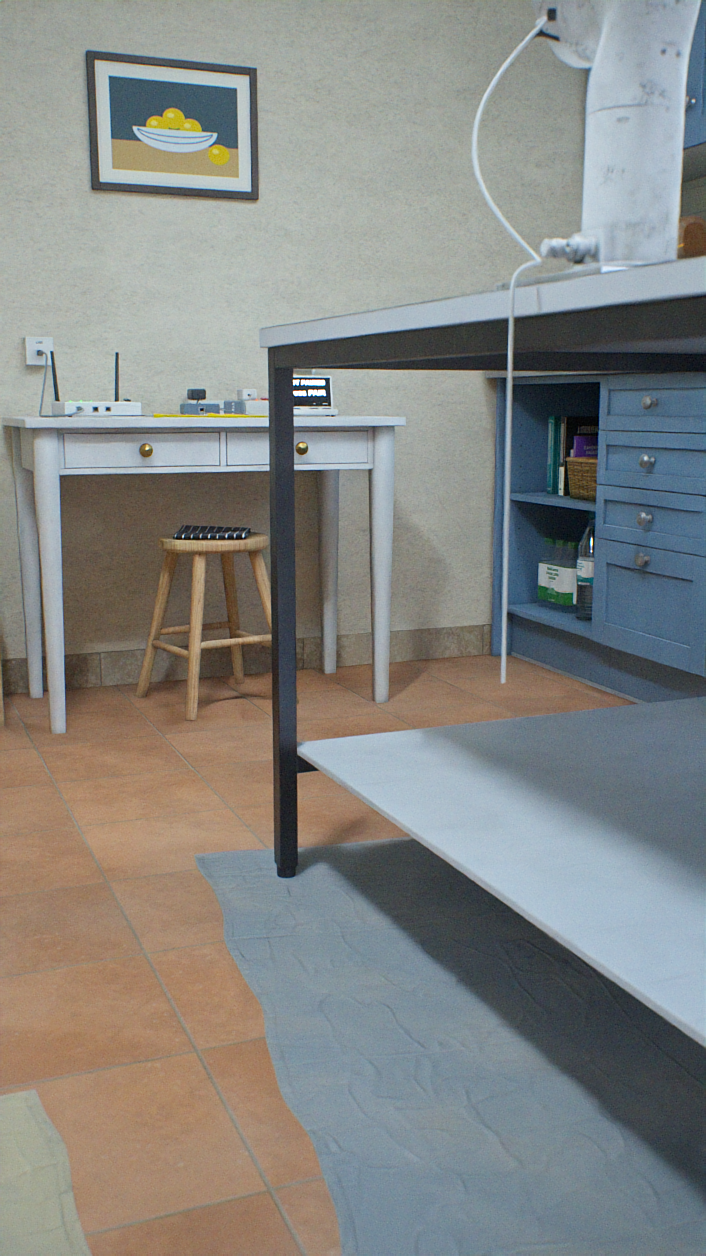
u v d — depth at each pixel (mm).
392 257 3684
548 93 3777
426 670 3779
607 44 1207
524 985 1738
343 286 3644
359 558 3809
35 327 3349
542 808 1781
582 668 3615
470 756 2042
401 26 3577
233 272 3519
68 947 1863
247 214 3506
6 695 3460
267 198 3519
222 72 3401
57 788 2627
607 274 1125
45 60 3248
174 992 1720
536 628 3848
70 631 3522
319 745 2108
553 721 2266
